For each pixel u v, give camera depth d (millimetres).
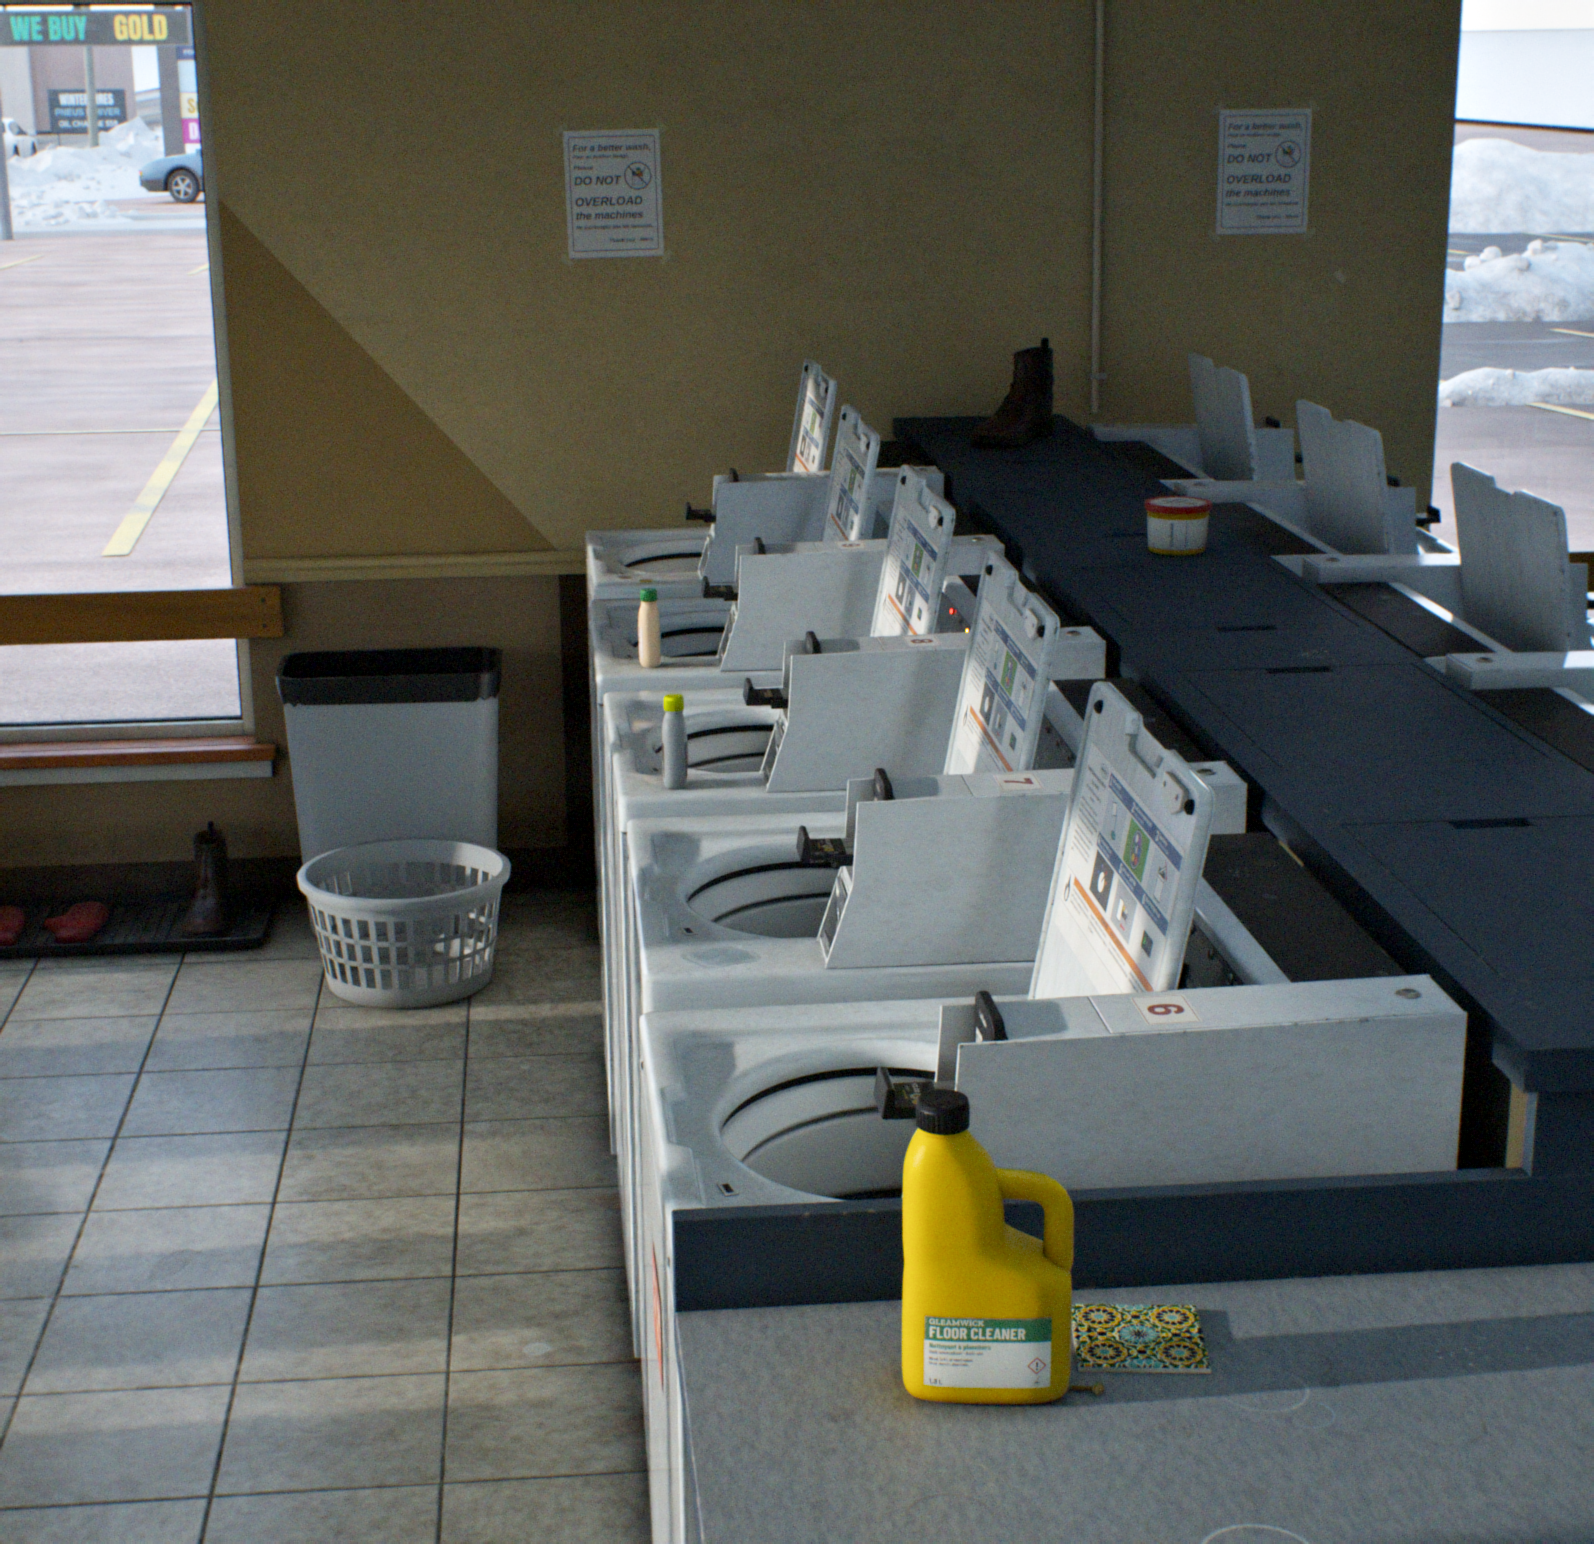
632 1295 3932
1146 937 2452
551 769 6183
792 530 5168
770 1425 2029
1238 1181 2256
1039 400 5659
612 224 5838
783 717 3746
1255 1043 2263
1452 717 3303
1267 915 2615
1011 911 3005
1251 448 5306
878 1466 1969
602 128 5778
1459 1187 2256
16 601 5901
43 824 6096
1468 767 3074
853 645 3718
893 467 5418
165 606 5939
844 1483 1946
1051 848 2988
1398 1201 2254
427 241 5809
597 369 5927
